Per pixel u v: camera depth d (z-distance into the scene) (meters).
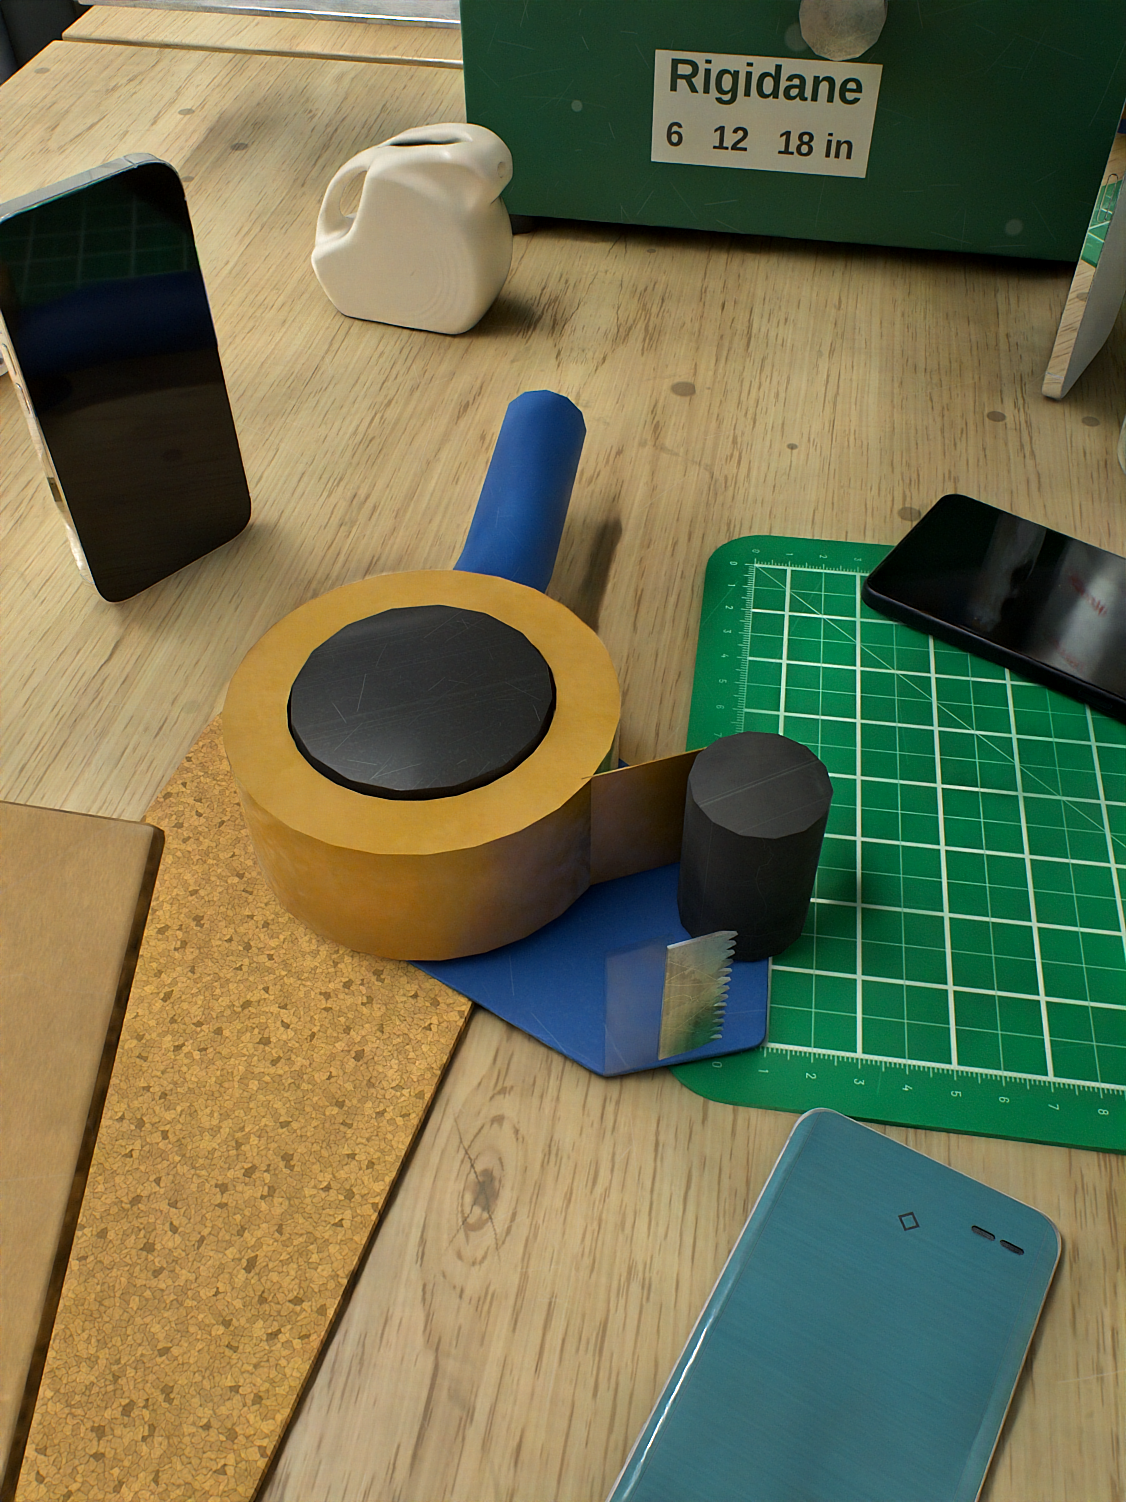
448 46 0.855
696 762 0.360
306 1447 0.307
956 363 0.605
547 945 0.390
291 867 0.369
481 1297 0.329
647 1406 0.312
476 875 0.356
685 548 0.520
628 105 0.627
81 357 0.435
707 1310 0.319
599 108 0.630
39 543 0.525
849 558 0.511
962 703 0.459
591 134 0.640
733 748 0.364
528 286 0.654
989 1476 0.301
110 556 0.484
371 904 0.364
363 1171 0.347
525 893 0.371
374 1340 0.322
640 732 0.455
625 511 0.535
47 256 0.409
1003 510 0.534
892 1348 0.312
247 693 0.385
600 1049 0.367
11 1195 0.114
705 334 0.623
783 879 0.358
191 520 0.504
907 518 0.531
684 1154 0.353
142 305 0.441
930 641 0.480
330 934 0.383
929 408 0.581
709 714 0.457
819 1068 0.367
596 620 0.493
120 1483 0.298
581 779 0.362
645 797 0.376
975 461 0.556
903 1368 0.309
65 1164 0.114
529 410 0.495
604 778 0.365
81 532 0.470
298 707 0.377
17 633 0.491
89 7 2.406
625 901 0.400
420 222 0.585
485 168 0.569
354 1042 0.372
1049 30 0.570
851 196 0.637
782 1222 0.332
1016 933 0.396
